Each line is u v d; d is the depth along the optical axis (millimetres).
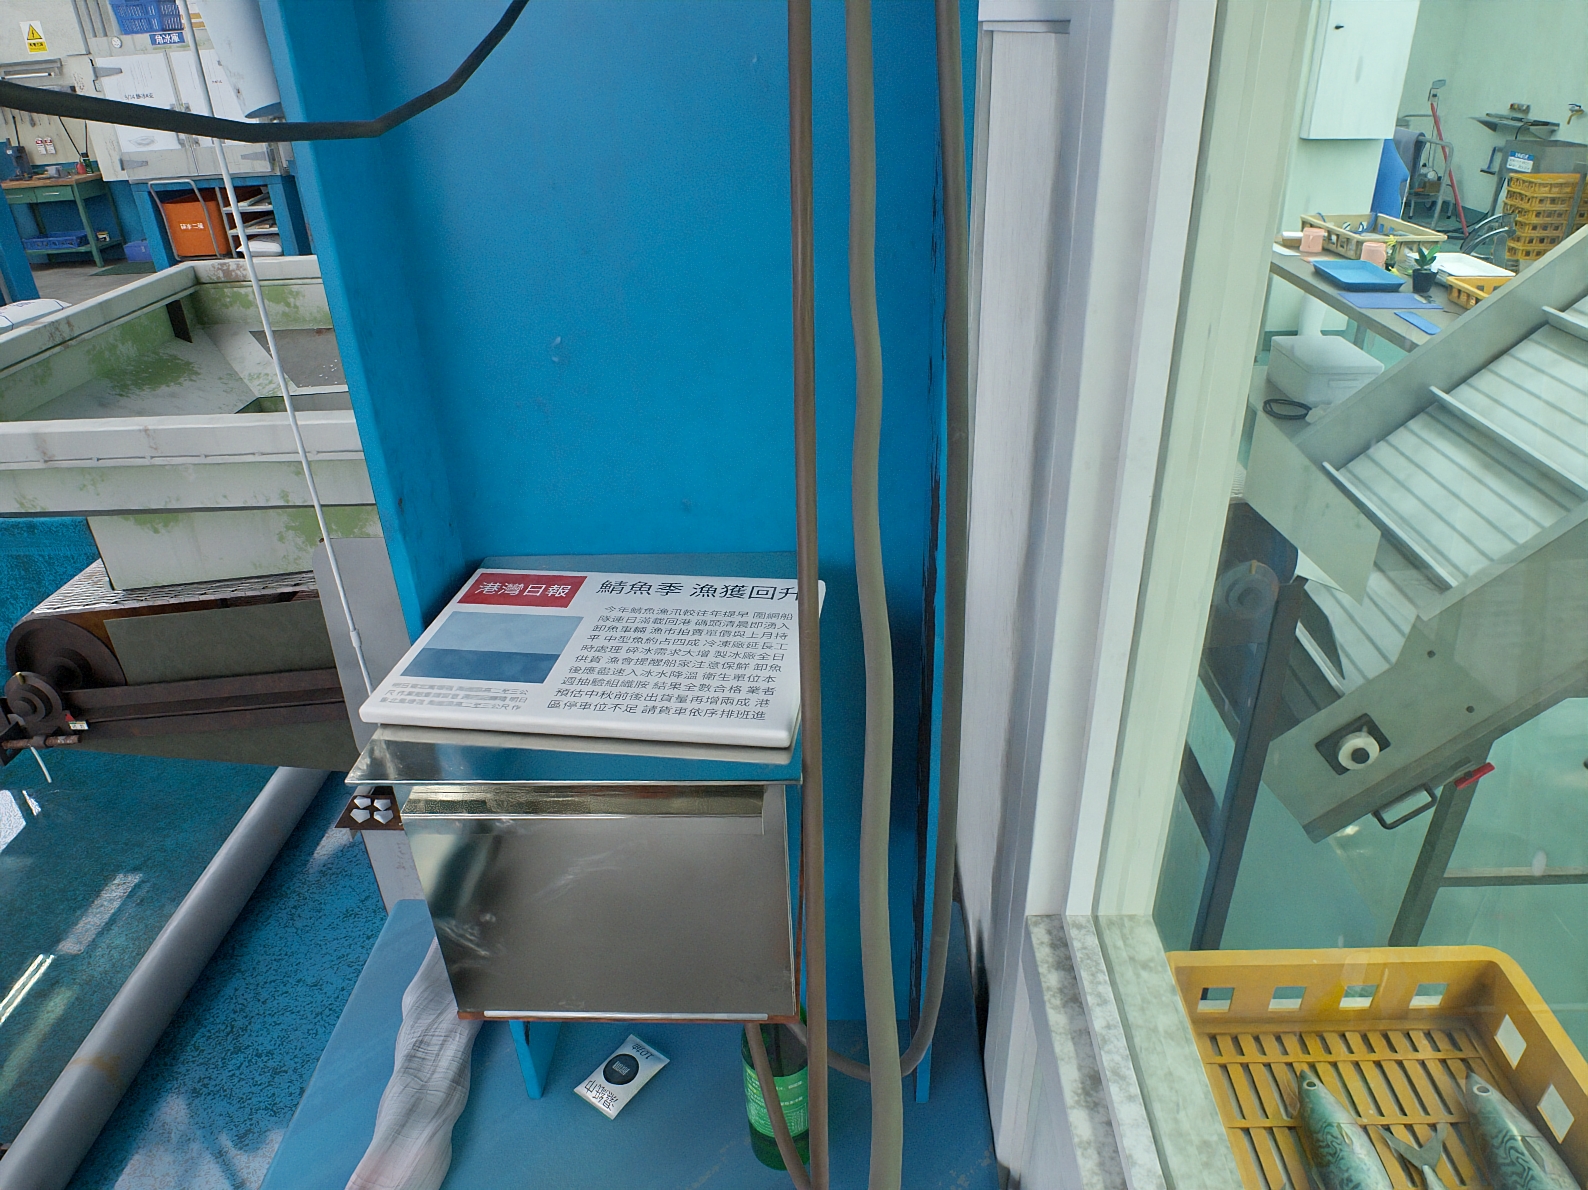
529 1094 1026
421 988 1109
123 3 8387
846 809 960
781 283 729
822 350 752
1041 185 808
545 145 689
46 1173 1598
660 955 692
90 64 9418
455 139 688
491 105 677
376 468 699
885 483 801
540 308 743
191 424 1384
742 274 727
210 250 9232
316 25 602
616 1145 984
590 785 589
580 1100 1028
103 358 2157
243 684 1808
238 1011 1982
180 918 2050
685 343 752
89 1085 1725
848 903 1019
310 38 596
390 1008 1132
